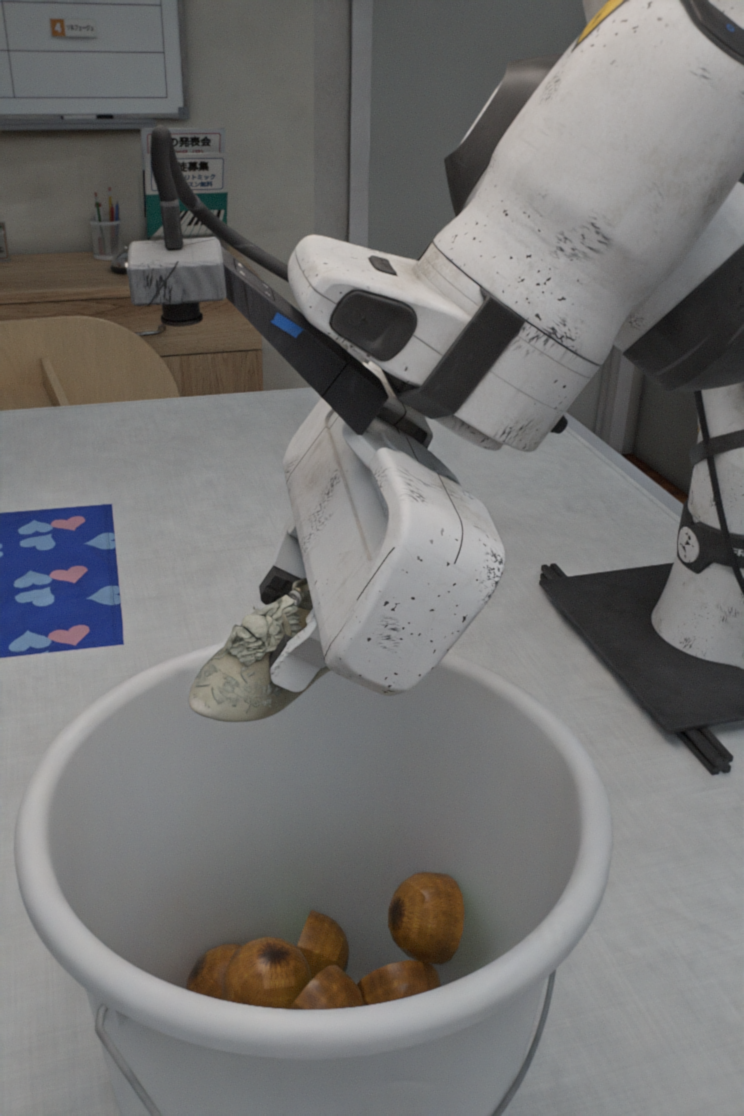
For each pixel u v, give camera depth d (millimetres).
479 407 429
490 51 3167
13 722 1042
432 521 406
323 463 518
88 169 2910
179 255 415
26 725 1038
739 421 1046
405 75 3125
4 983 776
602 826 531
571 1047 741
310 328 444
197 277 410
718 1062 734
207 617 1219
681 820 943
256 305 424
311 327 447
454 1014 438
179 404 1815
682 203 403
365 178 3135
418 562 401
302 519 508
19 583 1275
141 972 449
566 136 398
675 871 889
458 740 666
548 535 1420
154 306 2724
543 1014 599
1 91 2754
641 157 392
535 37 3188
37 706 1065
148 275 407
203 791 684
